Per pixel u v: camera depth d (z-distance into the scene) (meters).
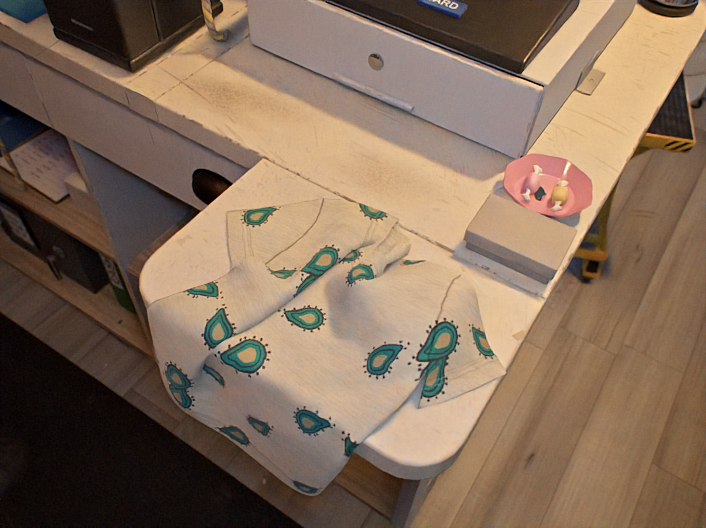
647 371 1.835
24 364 1.757
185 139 0.840
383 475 1.499
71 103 0.954
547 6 0.722
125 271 1.361
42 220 1.624
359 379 0.554
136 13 0.783
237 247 0.652
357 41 0.768
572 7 0.744
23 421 1.654
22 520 1.504
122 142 0.944
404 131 0.784
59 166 1.526
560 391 1.781
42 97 0.994
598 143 0.784
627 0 0.881
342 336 0.583
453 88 0.733
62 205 1.452
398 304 0.560
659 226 2.200
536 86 0.679
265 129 0.775
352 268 0.599
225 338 0.578
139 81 0.823
